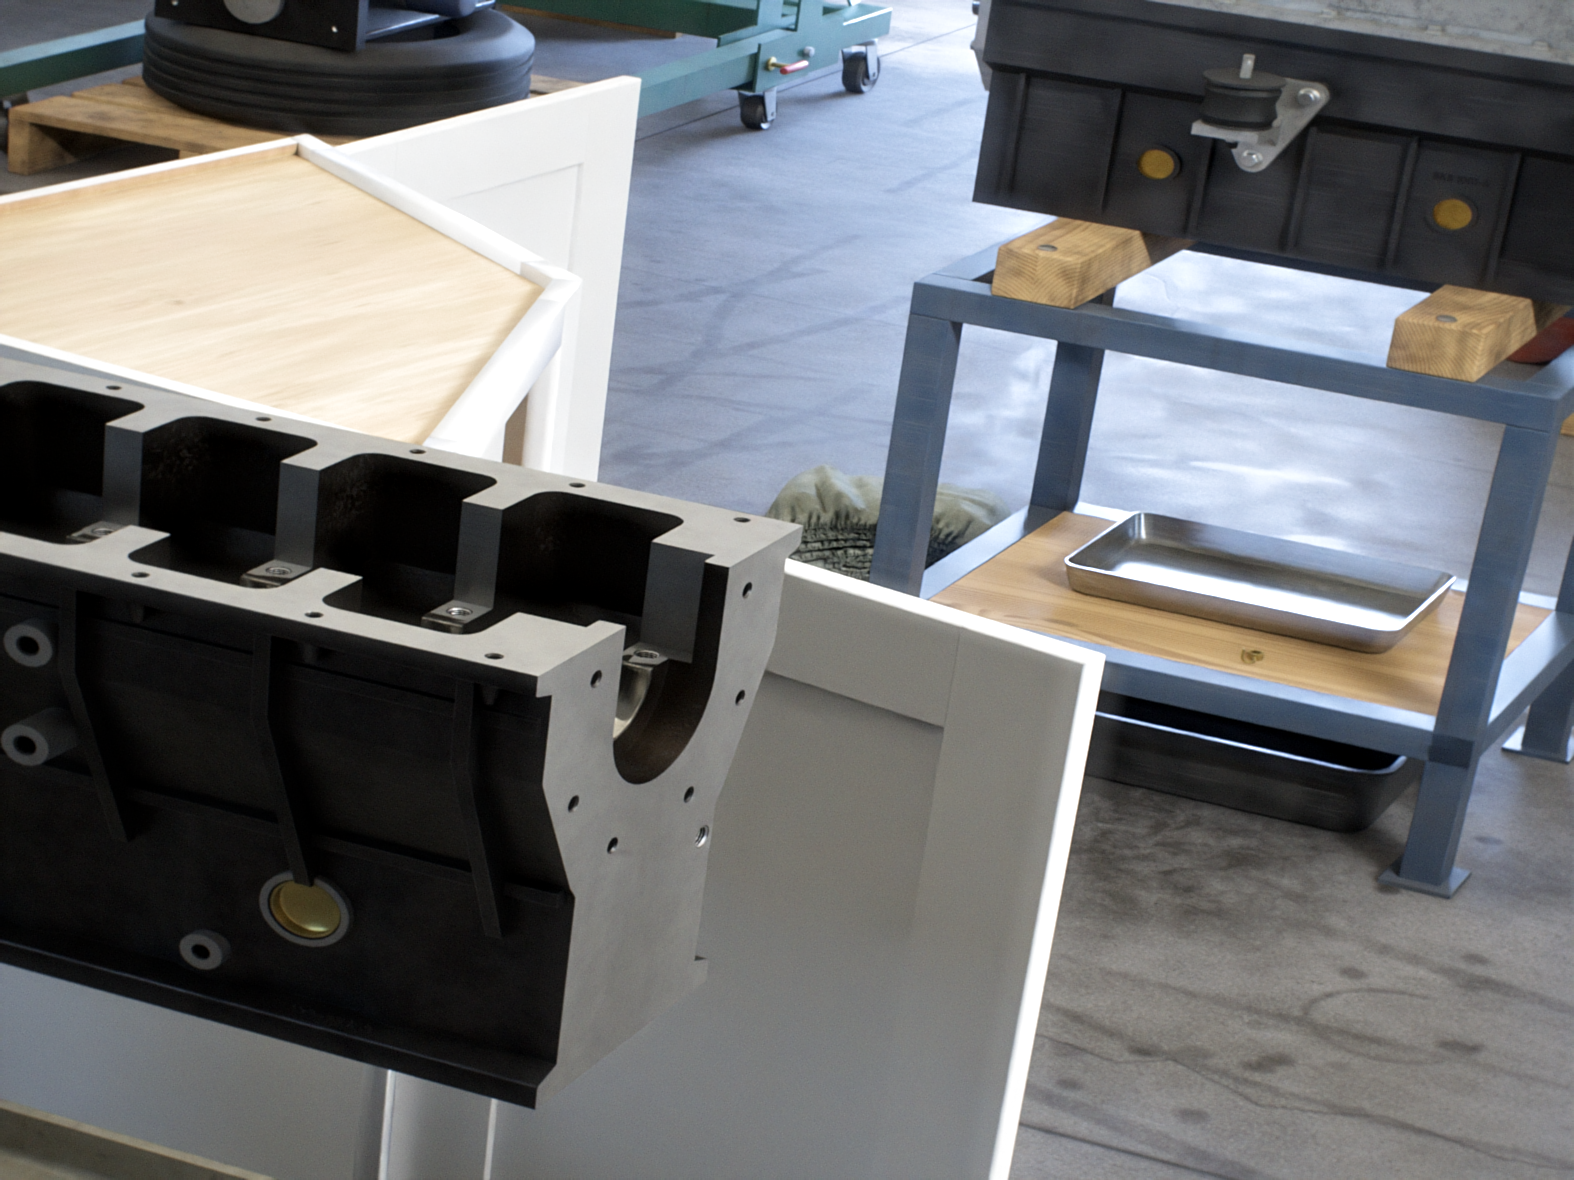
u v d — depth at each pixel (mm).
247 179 2905
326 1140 2517
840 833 2194
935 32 7395
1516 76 3358
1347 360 3421
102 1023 2596
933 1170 2231
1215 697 3614
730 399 4946
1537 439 3376
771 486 4613
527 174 3253
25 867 1756
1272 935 3473
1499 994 3391
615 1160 2398
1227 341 3460
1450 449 4986
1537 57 3344
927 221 5942
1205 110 3377
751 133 6432
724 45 6333
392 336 2530
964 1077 2192
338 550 1797
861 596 2117
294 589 1601
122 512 1812
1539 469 3387
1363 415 5105
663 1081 2349
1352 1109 3154
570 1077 1698
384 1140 2492
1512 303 3461
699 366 5079
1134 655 3665
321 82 5651
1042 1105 3117
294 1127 2529
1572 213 3432
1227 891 3560
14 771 1736
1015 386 5107
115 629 1623
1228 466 4838
